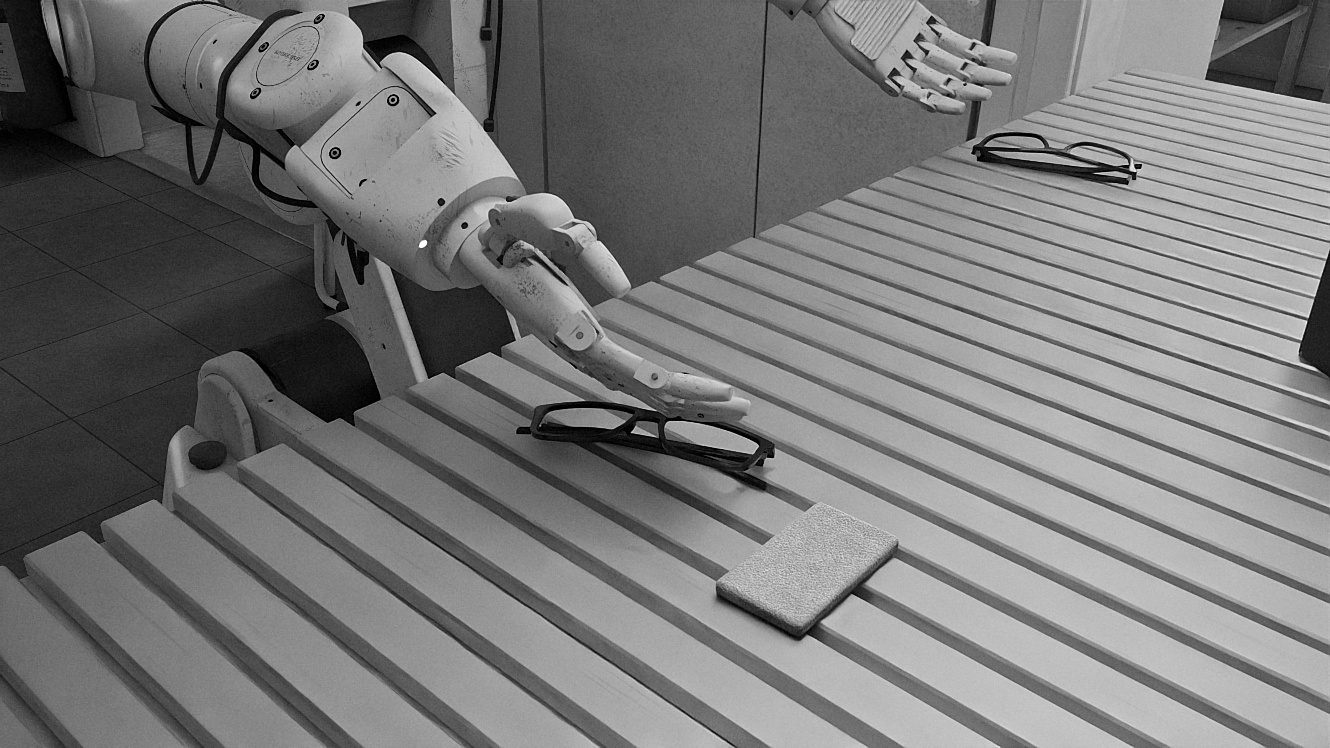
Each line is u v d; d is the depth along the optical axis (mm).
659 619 581
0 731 516
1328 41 4021
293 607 603
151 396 2276
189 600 590
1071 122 1242
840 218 1021
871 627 578
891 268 930
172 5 861
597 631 573
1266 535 646
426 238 665
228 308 2592
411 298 1183
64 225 2957
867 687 544
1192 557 629
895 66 1087
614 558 620
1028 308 874
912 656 562
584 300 669
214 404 1404
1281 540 643
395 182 676
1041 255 955
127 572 606
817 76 1731
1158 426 738
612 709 530
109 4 876
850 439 720
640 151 2014
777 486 679
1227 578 615
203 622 587
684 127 1931
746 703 534
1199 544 645
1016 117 1554
